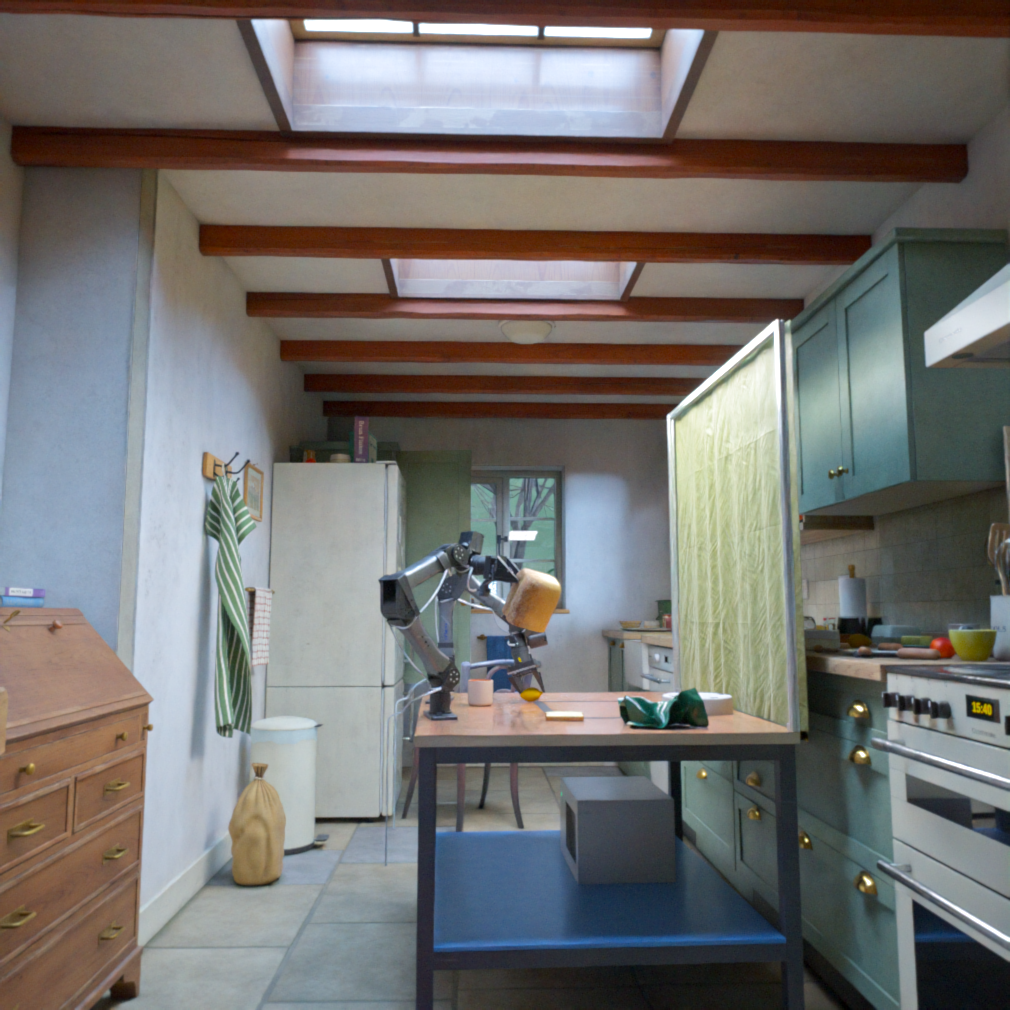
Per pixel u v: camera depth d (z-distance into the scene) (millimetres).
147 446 2768
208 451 3408
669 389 5371
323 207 3136
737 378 2727
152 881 2831
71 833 1982
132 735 2334
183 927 2879
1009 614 2055
